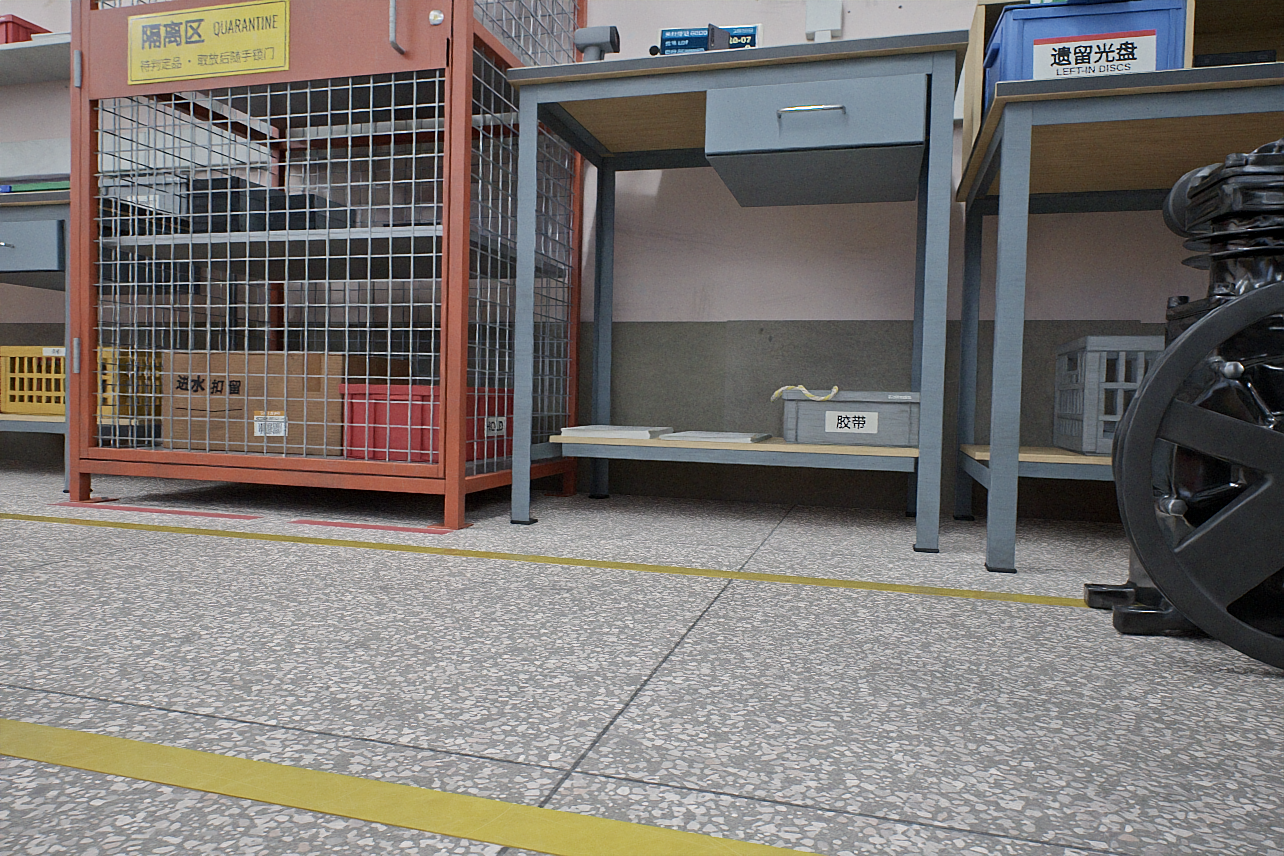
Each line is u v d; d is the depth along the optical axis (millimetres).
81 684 786
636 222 2388
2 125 3009
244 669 839
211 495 2174
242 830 534
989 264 2141
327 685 800
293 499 2135
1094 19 1532
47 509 1865
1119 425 1177
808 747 684
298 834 531
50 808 556
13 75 2898
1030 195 2003
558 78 1751
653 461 2387
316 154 2611
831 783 620
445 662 876
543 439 2396
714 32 1908
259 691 779
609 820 556
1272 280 1027
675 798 591
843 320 2236
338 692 782
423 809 564
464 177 1699
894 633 1029
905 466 1783
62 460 2965
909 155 1645
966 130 1992
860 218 2223
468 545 1551
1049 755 680
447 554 1454
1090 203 1996
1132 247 2053
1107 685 855
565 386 2362
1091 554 1618
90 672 819
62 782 592
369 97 2286
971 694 818
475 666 866
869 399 1851
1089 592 1177
